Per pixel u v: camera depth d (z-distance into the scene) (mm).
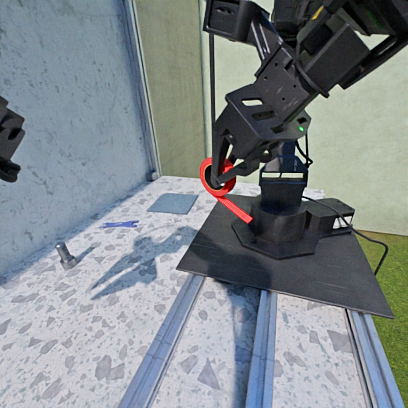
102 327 359
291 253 439
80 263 499
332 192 1697
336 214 485
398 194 1560
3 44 430
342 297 353
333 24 154
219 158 225
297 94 170
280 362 303
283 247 457
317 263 424
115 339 340
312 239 478
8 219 475
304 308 377
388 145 1433
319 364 299
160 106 1087
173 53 1147
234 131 151
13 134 170
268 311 347
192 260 444
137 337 342
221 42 1436
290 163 438
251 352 316
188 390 278
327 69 155
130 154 838
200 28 1433
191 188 871
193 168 1639
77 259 512
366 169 1543
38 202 531
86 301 406
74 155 609
